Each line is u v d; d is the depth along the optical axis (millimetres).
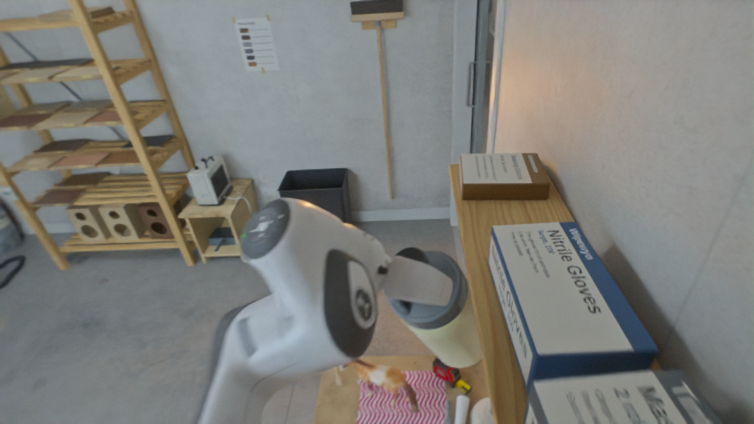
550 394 336
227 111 2719
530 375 414
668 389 334
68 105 2647
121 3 2365
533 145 907
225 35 2450
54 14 2098
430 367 1220
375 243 529
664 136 433
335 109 2693
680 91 404
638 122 481
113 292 2696
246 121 2755
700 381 392
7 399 2088
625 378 344
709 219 371
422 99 2641
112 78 2150
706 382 383
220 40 2467
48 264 2987
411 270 544
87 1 2363
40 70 2302
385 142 2748
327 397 1161
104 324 2468
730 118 342
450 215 3034
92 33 2024
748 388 334
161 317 2486
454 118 2591
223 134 2812
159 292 2668
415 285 535
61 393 2097
